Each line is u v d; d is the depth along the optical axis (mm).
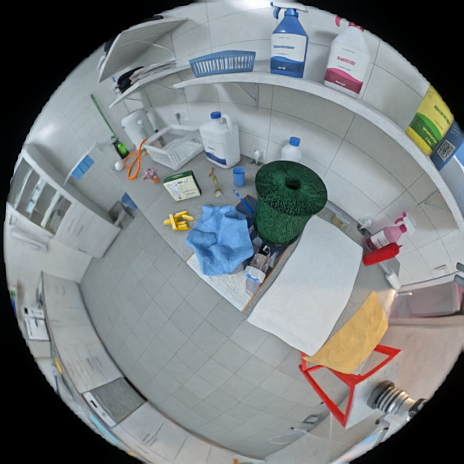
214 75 199
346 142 315
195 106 529
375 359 753
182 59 232
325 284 439
